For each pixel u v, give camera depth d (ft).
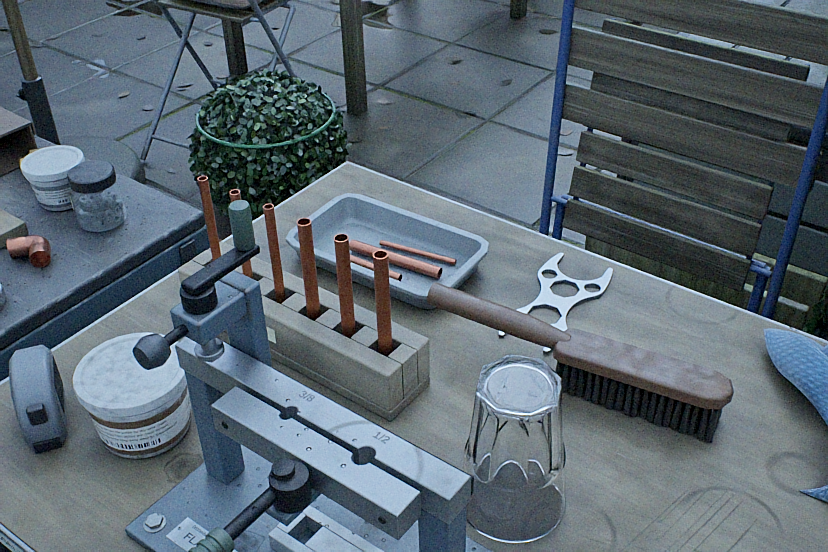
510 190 9.041
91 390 2.494
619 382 2.710
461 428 2.665
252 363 2.188
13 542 2.394
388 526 1.863
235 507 2.421
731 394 2.533
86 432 2.682
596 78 4.852
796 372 2.674
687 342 2.943
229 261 2.081
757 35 4.212
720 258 4.739
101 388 2.499
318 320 2.783
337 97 10.741
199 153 6.389
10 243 3.594
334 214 3.469
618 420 2.678
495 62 11.420
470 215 3.553
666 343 2.941
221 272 2.058
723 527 2.372
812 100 4.190
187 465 2.574
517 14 12.478
